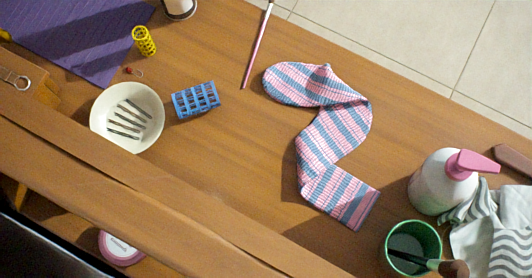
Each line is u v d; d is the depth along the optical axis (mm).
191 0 978
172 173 948
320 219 926
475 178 808
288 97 967
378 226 921
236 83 980
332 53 988
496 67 1779
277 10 1838
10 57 899
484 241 896
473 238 905
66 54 997
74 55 996
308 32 998
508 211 900
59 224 934
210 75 984
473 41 1800
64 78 990
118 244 901
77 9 1015
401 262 902
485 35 1803
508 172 935
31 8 1017
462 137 950
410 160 944
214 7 1013
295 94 968
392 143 951
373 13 1828
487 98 1757
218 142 958
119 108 971
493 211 892
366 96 970
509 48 1792
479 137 949
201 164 950
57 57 996
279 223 926
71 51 996
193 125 966
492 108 1750
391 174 939
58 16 1013
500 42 1797
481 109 1750
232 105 972
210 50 995
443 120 957
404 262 902
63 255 836
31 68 893
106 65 990
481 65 1781
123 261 894
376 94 970
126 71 990
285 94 968
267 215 929
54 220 935
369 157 946
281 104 970
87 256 1047
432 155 821
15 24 1012
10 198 890
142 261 917
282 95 968
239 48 994
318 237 920
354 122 955
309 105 960
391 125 958
